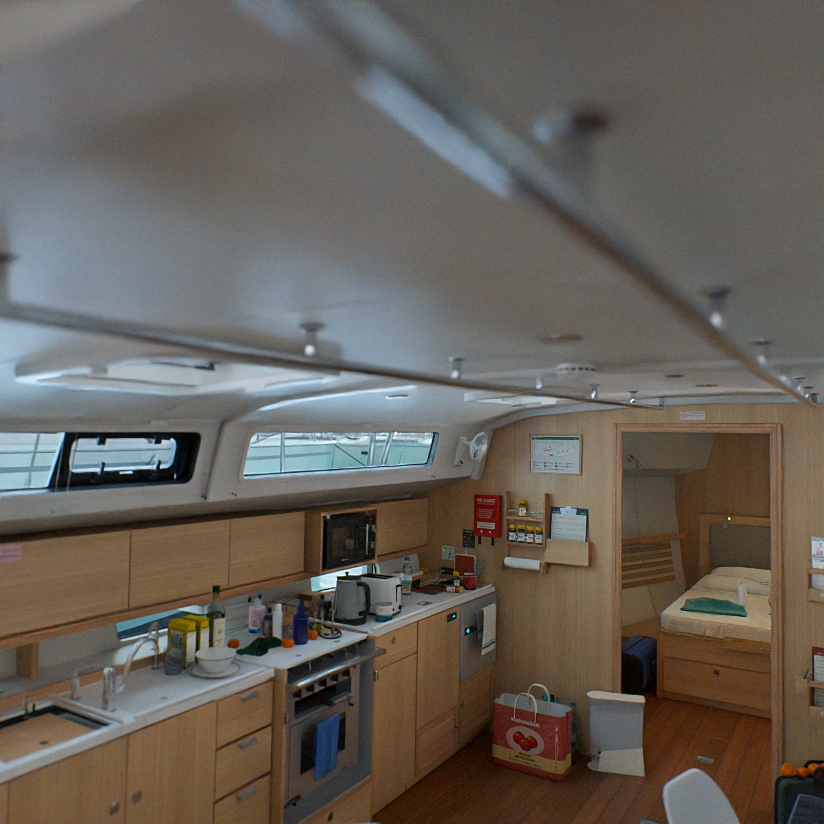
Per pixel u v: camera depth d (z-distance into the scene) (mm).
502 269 871
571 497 4235
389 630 3425
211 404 2578
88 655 2847
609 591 4089
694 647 4971
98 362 1496
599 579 4123
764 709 4726
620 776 3858
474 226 699
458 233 725
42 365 1601
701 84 411
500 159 350
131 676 2621
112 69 378
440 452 4162
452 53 386
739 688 4811
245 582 3306
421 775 3787
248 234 744
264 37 342
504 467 4472
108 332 950
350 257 831
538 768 3828
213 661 2621
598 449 4163
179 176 586
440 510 4699
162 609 2913
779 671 3606
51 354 1546
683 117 453
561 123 457
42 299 1062
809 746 3532
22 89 403
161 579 2906
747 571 6274
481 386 1901
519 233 718
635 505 6766
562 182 409
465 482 4612
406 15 319
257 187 608
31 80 393
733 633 4851
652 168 538
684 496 7114
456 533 4628
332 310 1152
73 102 417
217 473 2841
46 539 2494
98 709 2250
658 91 421
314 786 2945
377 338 1456
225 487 2927
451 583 4432
